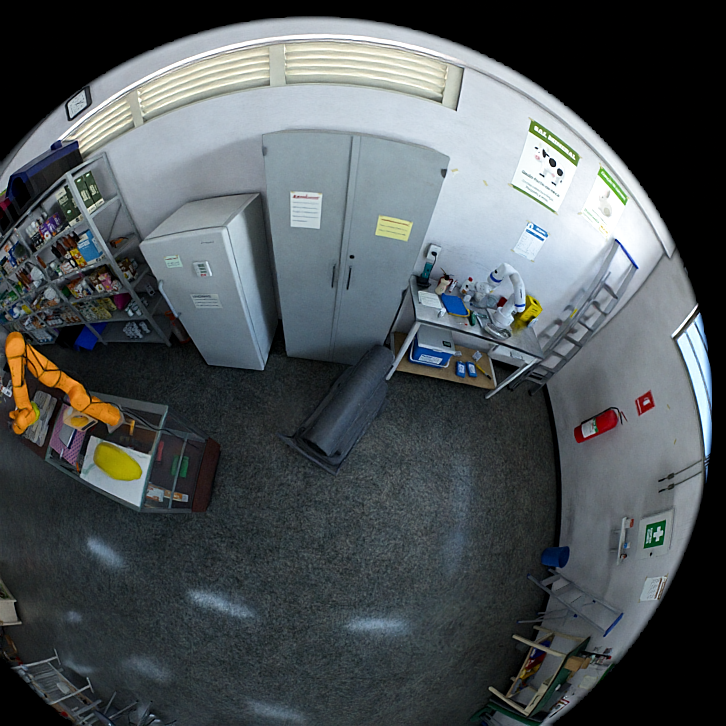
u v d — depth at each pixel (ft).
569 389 5.671
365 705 3.146
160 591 4.626
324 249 3.752
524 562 4.778
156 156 2.388
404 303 5.847
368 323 5.424
